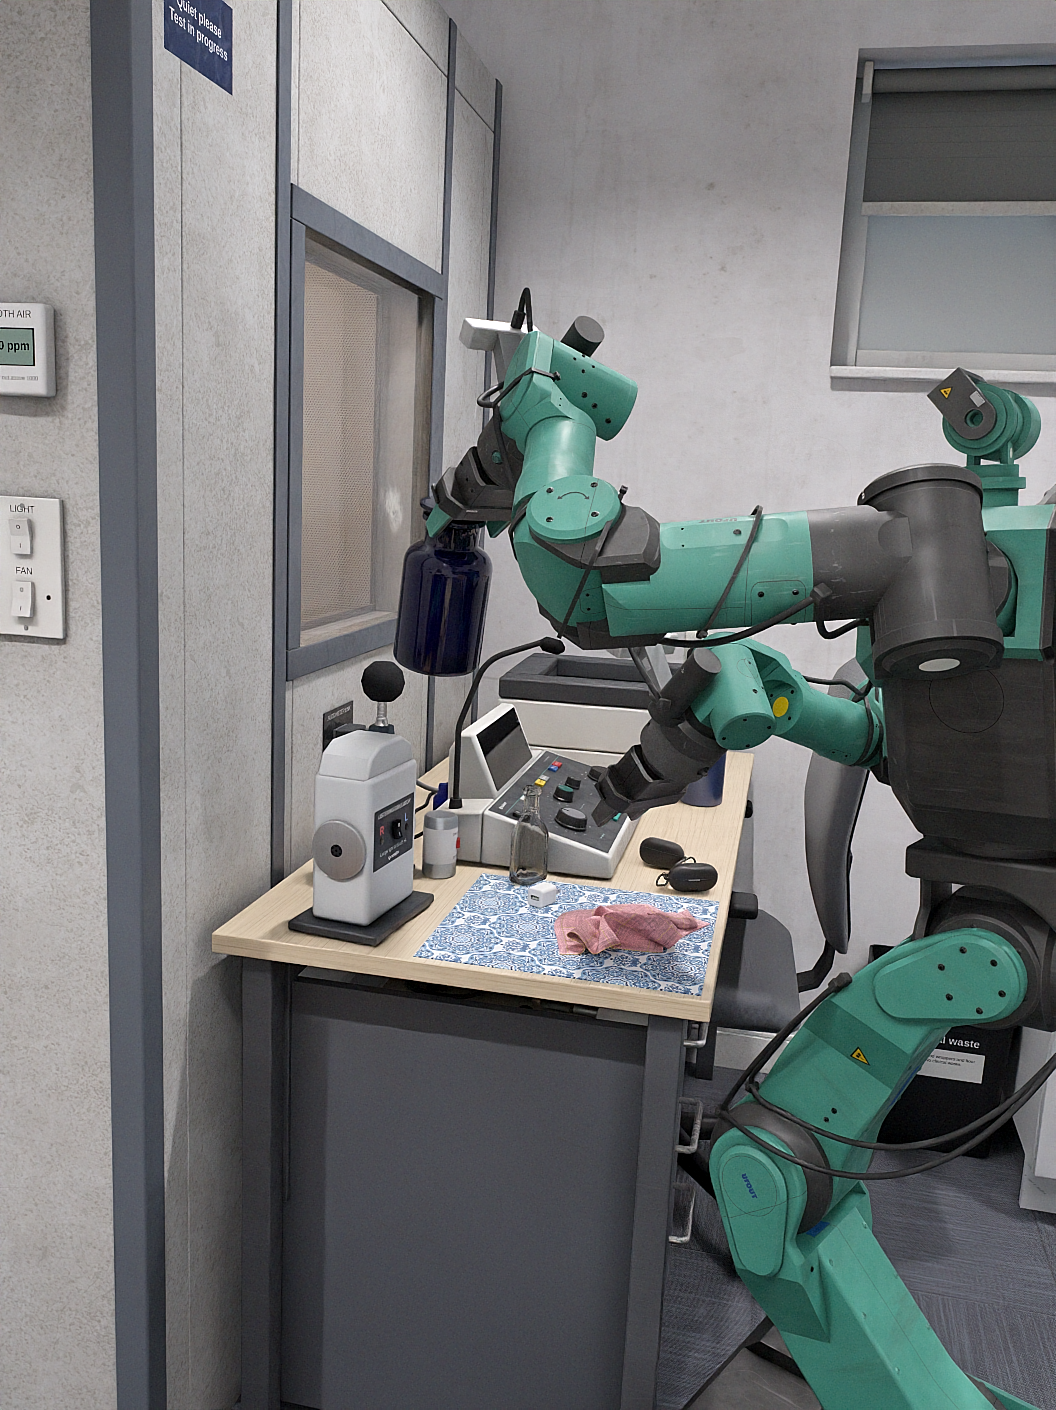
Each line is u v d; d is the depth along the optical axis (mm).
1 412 1229
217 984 1494
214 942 1430
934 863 1125
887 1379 1233
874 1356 1240
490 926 1490
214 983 1486
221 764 1453
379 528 2204
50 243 1185
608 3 2389
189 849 1391
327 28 1569
